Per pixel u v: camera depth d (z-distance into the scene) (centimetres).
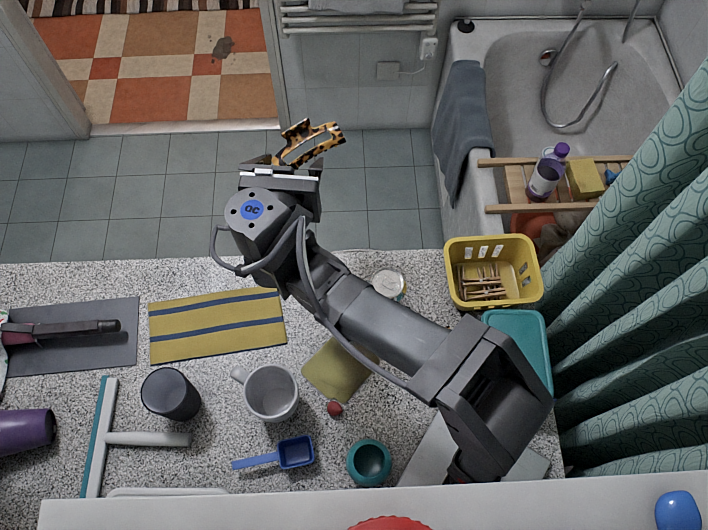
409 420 90.9
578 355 97.8
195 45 246.2
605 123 193.4
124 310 98.2
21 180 216.1
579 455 114.5
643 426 77.5
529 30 175.0
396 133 226.4
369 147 223.4
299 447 88.8
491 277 99.0
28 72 189.6
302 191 67.6
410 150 222.9
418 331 52.5
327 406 90.6
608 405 102.5
